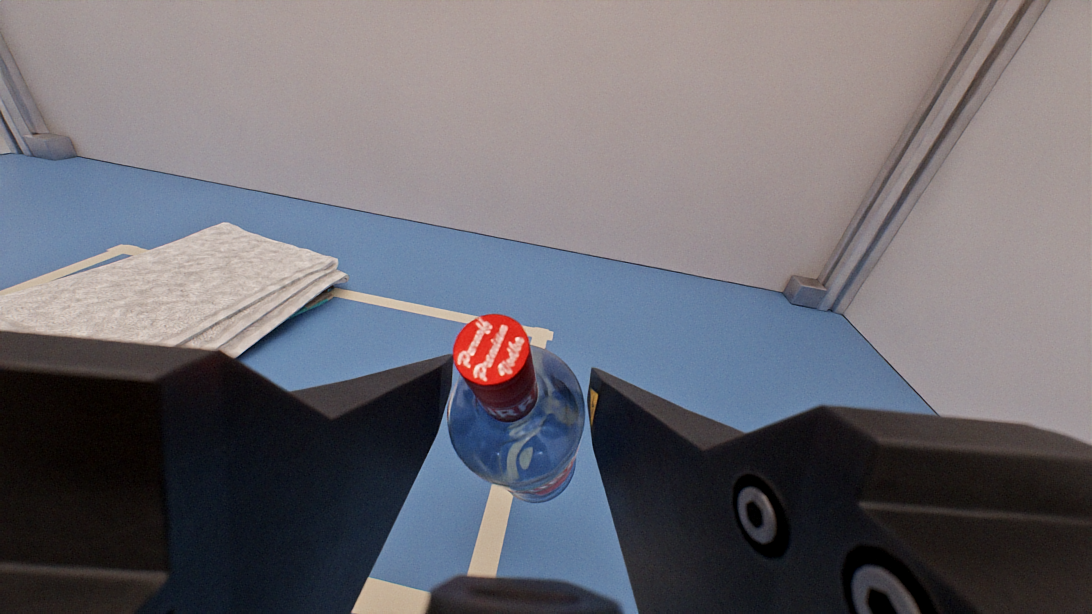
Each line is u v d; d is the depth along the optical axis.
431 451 0.301
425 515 0.260
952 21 0.445
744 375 0.438
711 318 0.535
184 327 0.324
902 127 0.502
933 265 0.468
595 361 0.421
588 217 0.622
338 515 0.056
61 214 0.522
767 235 0.596
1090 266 0.327
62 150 0.676
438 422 0.095
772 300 0.609
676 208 0.595
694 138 0.543
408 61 0.547
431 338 0.415
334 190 0.663
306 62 0.567
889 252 0.536
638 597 0.069
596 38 0.502
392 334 0.411
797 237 0.591
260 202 0.645
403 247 0.582
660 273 0.634
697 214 0.595
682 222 0.605
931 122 0.464
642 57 0.505
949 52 0.459
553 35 0.507
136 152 0.681
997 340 0.385
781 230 0.589
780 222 0.584
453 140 0.592
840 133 0.515
